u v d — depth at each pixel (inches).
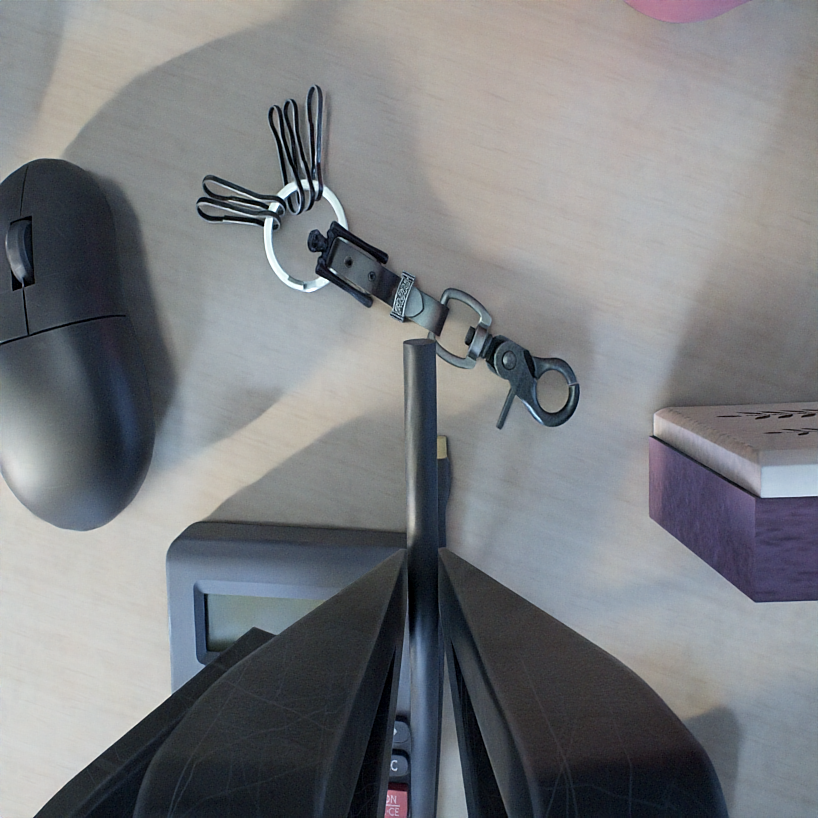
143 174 10.87
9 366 9.62
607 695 3.21
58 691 11.46
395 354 10.95
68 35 10.76
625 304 10.80
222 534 10.42
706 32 10.50
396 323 10.91
